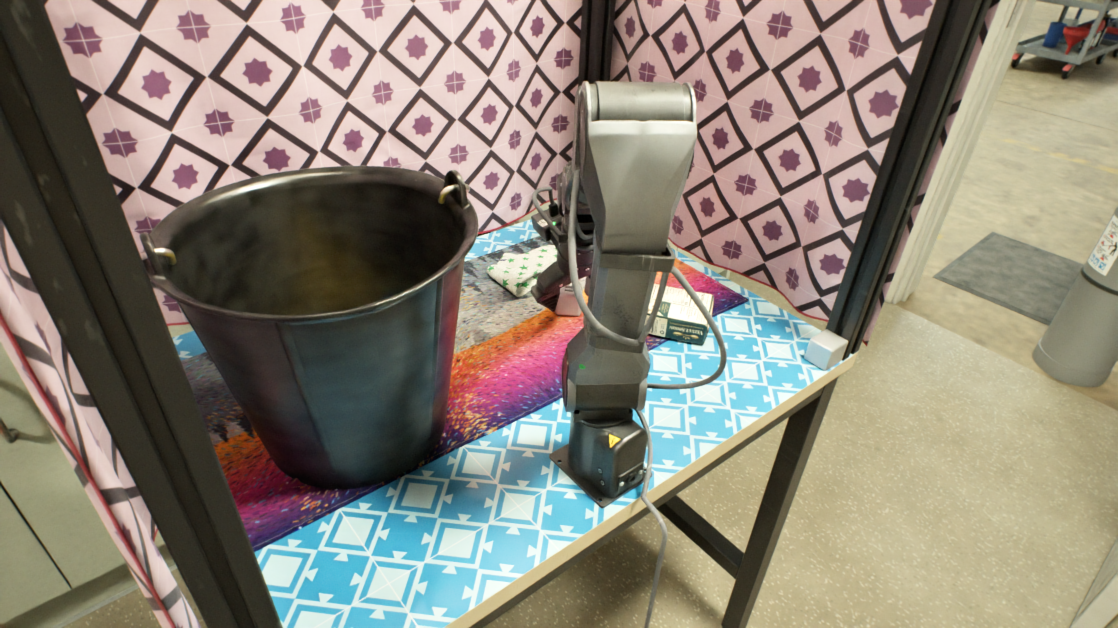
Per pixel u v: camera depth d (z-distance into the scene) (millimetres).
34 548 1200
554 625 1425
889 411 2000
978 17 700
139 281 303
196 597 414
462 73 1040
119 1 743
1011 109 4373
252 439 794
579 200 746
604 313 591
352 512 716
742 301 1067
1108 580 1372
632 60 1143
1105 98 4642
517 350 947
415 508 723
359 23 919
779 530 1209
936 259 2747
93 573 1301
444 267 611
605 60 1144
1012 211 3137
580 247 835
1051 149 3809
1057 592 1530
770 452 1849
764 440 1885
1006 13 1891
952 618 1469
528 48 1113
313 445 681
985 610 1487
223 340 591
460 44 1015
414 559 673
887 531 1650
